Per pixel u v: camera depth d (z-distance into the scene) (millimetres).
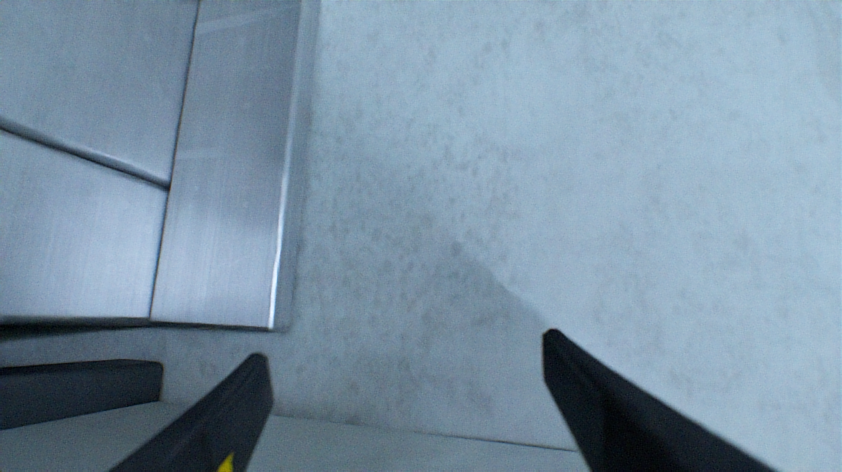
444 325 211
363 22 262
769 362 170
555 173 210
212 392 89
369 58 256
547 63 222
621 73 210
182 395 247
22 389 182
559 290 198
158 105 248
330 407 219
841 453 158
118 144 225
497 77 229
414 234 225
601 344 189
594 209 201
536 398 192
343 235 237
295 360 231
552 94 218
